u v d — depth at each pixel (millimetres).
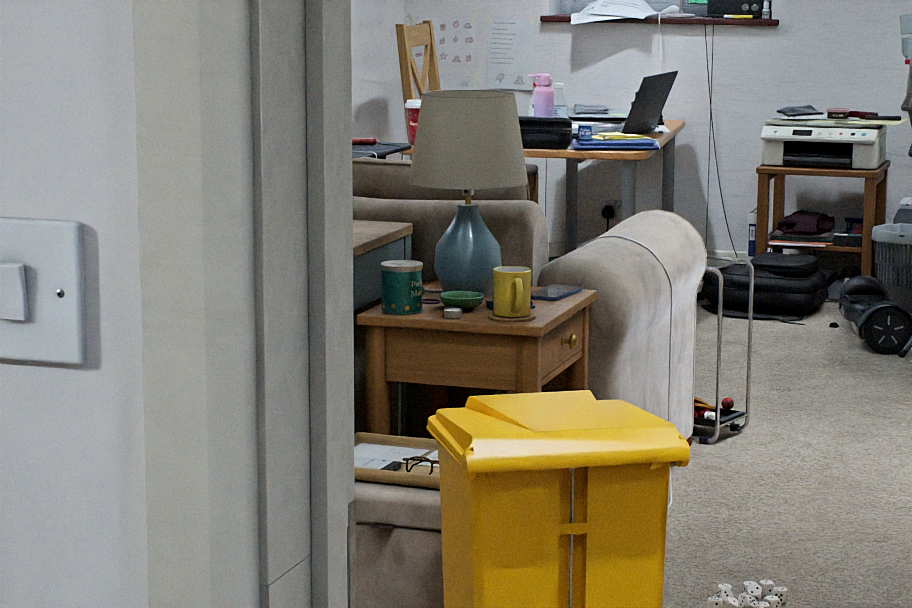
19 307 1200
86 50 1173
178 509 1187
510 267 4198
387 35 8460
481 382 4169
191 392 1171
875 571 4520
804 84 8145
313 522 1251
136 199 1179
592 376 4583
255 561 1190
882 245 7564
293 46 1181
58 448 1225
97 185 1186
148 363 1176
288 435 1210
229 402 1167
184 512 1186
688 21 8220
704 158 8328
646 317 4764
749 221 7933
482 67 8564
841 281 7809
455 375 4185
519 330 4101
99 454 1217
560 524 3356
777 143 7787
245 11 1130
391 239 4483
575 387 4502
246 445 1172
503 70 8534
